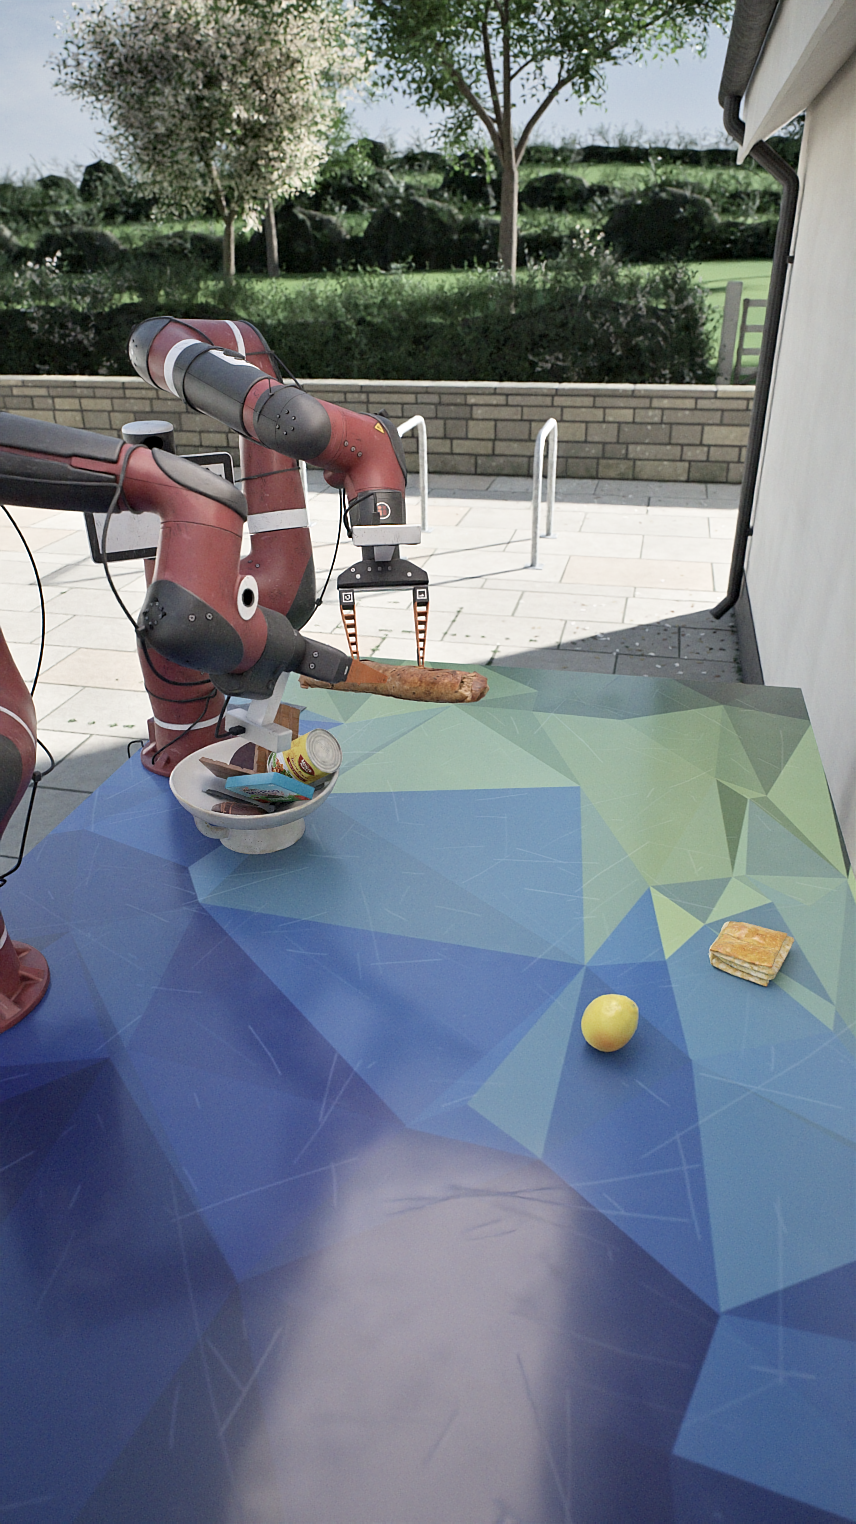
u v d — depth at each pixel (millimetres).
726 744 1860
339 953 1321
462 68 14238
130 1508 739
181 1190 990
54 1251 931
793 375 3767
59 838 1591
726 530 6755
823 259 3265
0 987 1213
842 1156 1016
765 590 3975
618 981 1263
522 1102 1086
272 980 1273
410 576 1353
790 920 1372
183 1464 765
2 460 929
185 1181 999
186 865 1516
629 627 5055
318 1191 986
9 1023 1197
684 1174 999
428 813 1646
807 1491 743
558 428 8183
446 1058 1146
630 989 1249
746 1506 735
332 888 1456
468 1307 876
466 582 5776
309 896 1438
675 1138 1039
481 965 1295
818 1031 1178
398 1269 910
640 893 1434
